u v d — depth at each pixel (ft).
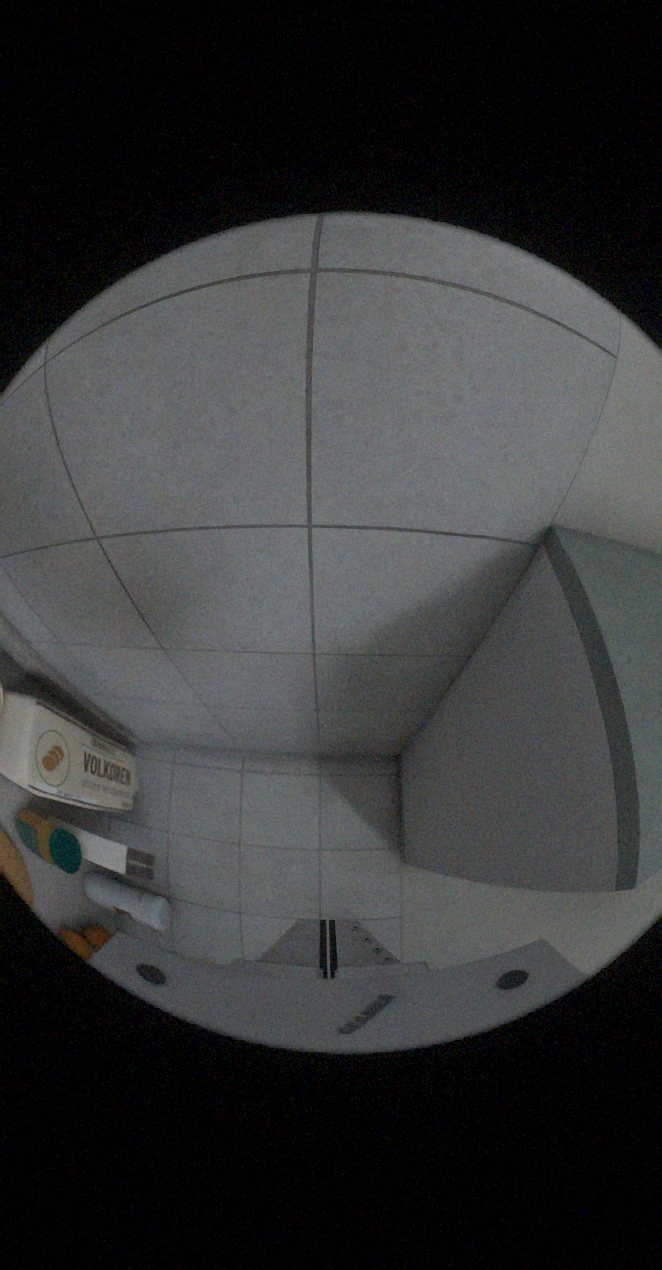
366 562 0.755
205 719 1.635
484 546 0.707
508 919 1.581
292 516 0.645
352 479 0.577
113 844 1.134
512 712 0.814
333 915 1.638
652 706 0.423
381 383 0.424
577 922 1.446
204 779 2.056
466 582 0.807
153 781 1.997
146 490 0.558
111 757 1.411
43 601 0.811
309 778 2.126
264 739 1.892
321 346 0.370
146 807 1.890
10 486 0.440
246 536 0.682
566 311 0.240
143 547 0.683
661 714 0.414
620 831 0.357
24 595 0.774
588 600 0.534
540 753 0.662
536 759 0.675
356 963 0.196
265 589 0.824
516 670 0.810
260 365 0.389
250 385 0.416
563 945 1.332
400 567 0.768
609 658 0.472
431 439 0.505
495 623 0.939
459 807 1.094
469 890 1.737
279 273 0.251
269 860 1.815
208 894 1.630
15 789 0.892
